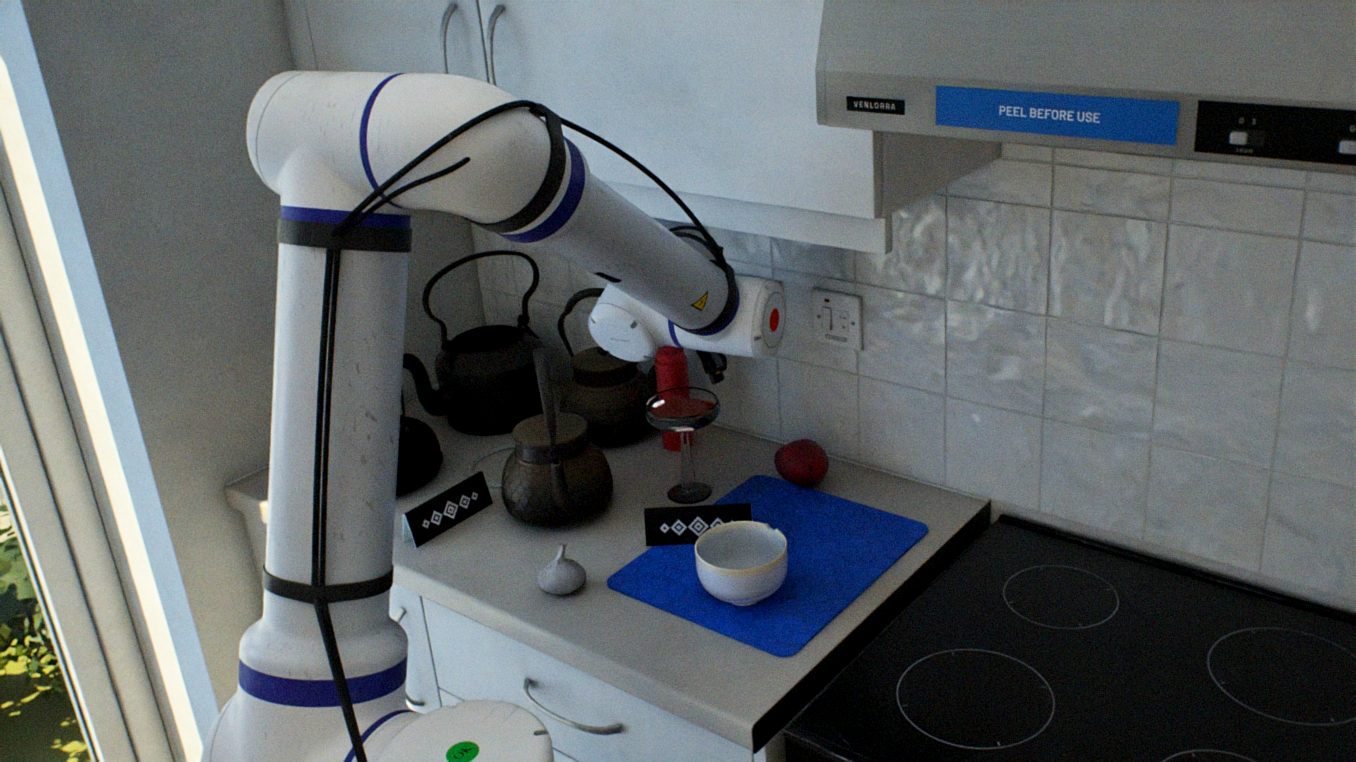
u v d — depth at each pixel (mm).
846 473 1916
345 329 1110
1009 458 1763
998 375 1725
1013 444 1750
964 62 1106
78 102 1732
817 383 1938
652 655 1525
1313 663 1443
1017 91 1079
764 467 1954
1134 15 1010
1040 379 1686
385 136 1049
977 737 1369
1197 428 1568
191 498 1990
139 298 1857
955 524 1755
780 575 1568
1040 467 1737
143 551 2065
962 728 1384
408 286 2253
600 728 1581
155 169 1838
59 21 1691
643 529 1805
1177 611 1554
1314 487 1500
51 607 2100
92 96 1745
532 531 1824
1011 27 1076
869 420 1899
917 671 1483
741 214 1532
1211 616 1540
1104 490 1684
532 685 1688
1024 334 1677
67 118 1724
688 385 1997
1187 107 994
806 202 1440
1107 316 1591
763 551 1648
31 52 1680
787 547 1724
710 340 1551
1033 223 1610
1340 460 1469
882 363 1845
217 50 1878
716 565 1643
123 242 1821
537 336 2205
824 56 1195
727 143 1482
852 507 1811
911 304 1775
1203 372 1537
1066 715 1392
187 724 2225
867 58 1166
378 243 1113
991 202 1638
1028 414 1719
